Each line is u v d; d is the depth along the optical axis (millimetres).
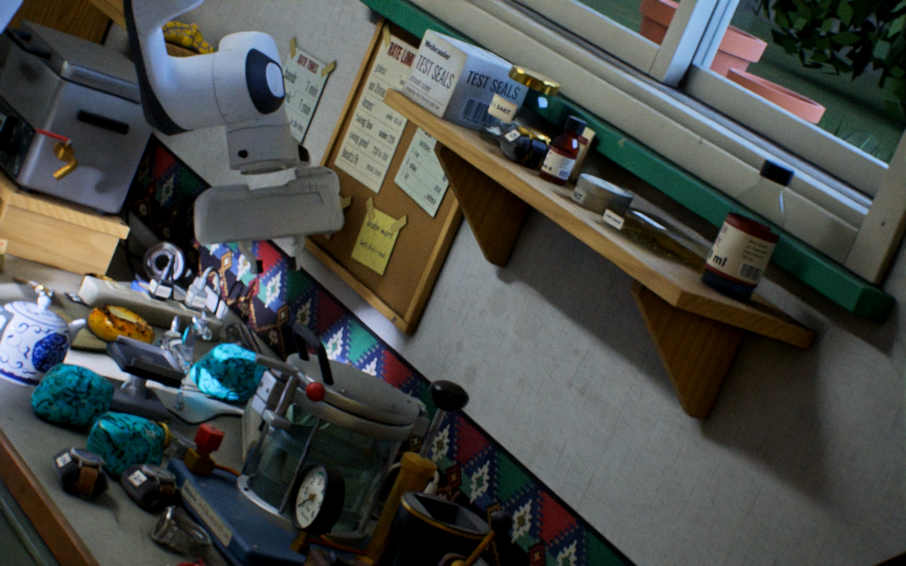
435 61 3235
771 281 2846
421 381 3396
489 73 3203
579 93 3239
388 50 3675
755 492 2776
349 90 3766
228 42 3561
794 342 2748
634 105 3132
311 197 3589
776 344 2811
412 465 2896
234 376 3455
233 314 3887
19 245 3774
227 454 3247
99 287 3664
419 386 3397
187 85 3475
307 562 2800
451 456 3289
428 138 3516
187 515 2947
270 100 3487
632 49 3290
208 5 4243
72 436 3057
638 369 3007
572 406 3098
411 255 3480
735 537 2785
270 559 2830
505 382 3231
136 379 3250
